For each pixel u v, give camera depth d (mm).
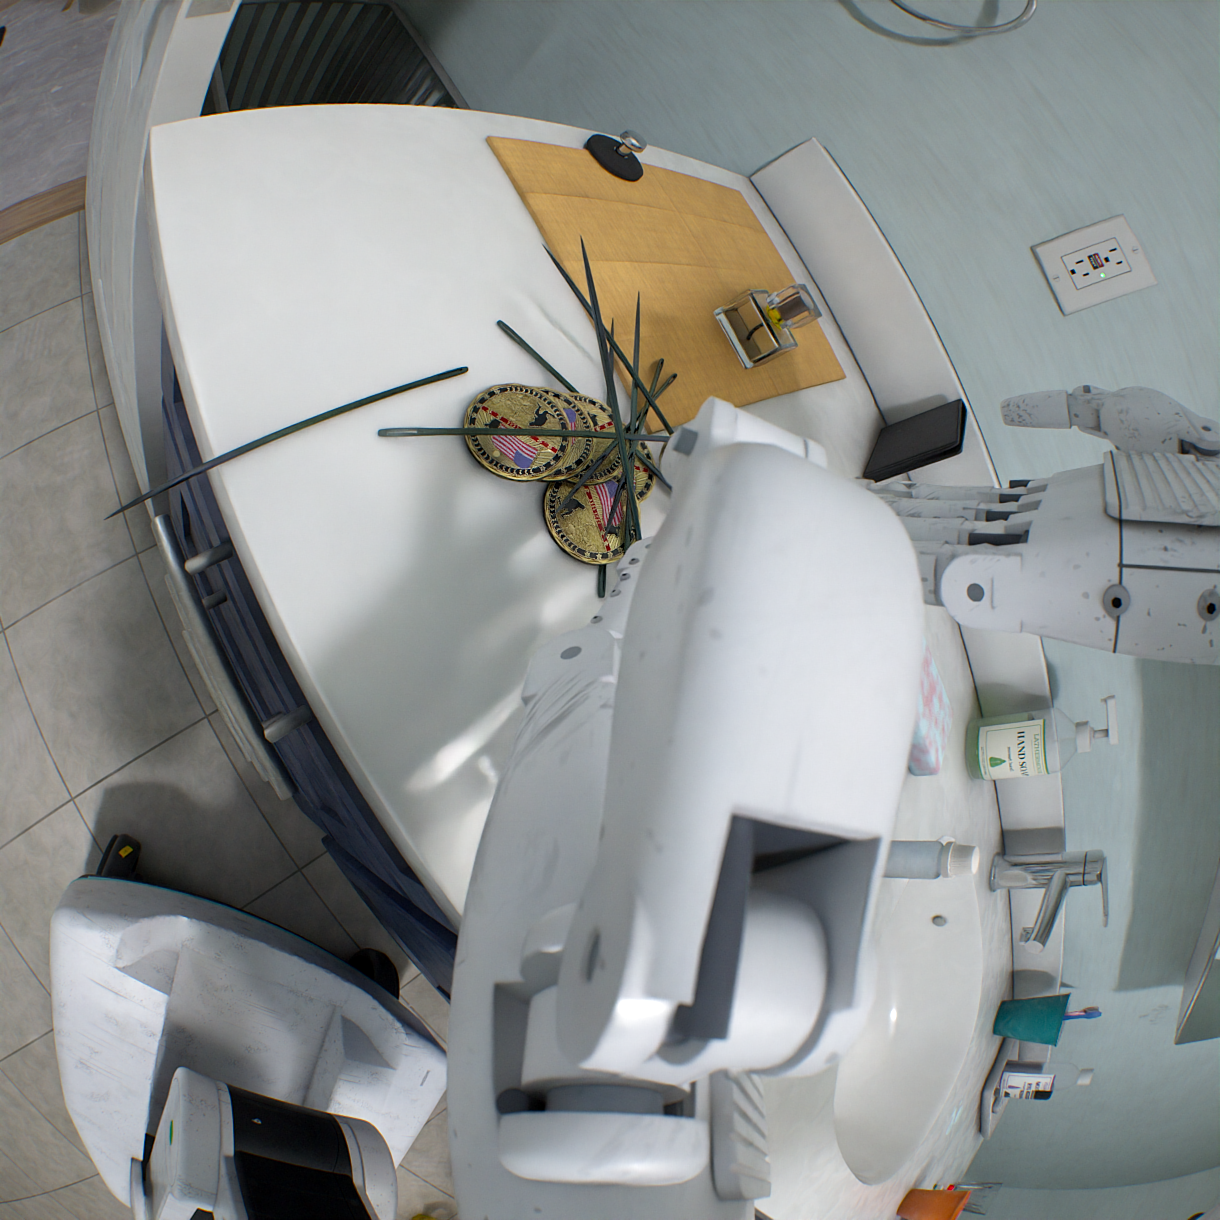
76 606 652
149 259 253
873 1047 554
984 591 97
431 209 218
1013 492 131
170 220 137
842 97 370
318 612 166
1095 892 518
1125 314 305
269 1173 215
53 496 633
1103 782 482
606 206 296
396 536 188
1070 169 267
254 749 245
